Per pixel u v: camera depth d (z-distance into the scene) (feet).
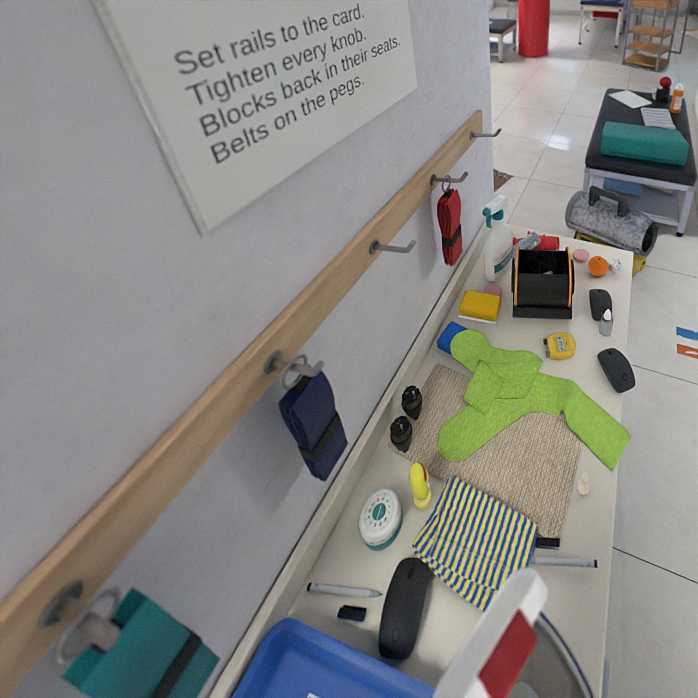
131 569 1.288
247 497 1.703
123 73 1.088
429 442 2.598
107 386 1.154
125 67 1.083
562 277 3.288
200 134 1.290
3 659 0.978
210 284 1.411
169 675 1.243
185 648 1.285
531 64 17.670
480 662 1.133
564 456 2.538
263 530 1.819
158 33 1.139
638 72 16.890
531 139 11.587
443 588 2.039
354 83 1.966
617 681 3.327
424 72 2.636
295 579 1.974
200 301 1.385
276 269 1.684
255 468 1.723
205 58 1.272
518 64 17.649
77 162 1.022
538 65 17.559
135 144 1.137
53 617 1.056
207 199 1.341
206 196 1.337
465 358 2.995
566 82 15.738
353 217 2.131
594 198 7.240
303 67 1.651
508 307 3.528
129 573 1.283
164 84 1.171
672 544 4.065
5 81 0.886
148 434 1.280
